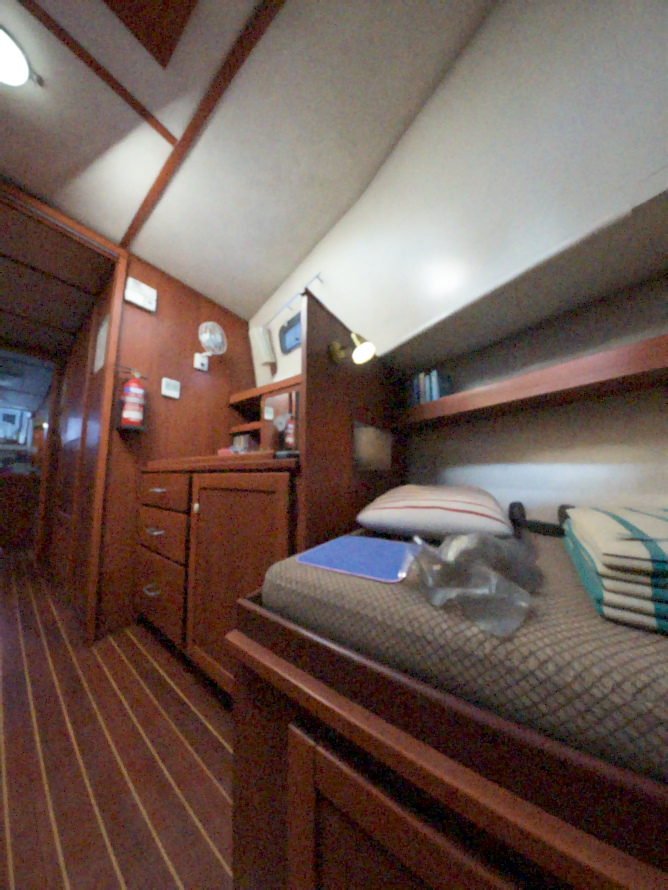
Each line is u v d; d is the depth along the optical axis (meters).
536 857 0.165
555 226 0.537
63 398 2.064
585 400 0.712
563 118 0.495
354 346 0.681
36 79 0.641
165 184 0.942
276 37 0.603
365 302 1.059
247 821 0.370
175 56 0.628
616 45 0.417
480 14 0.562
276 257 1.293
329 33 0.598
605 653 0.208
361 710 0.270
